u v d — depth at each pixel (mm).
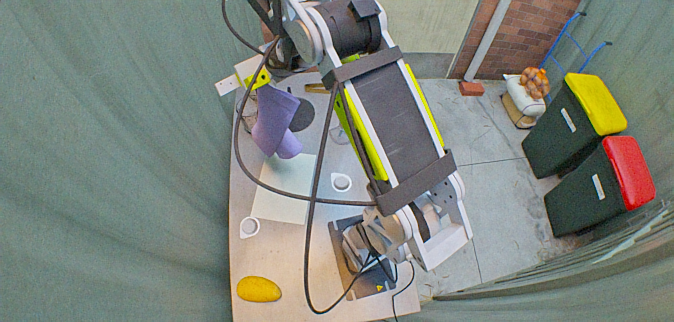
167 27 475
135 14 375
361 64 217
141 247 377
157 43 464
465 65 2207
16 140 140
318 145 822
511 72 2296
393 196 228
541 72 1710
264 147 665
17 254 126
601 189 1152
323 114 874
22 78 140
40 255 162
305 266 234
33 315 123
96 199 269
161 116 467
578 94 1233
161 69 499
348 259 602
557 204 1620
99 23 259
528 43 1932
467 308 869
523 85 1933
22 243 144
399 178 235
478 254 1654
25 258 135
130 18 336
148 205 398
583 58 1520
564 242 1648
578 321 243
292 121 826
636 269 281
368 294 624
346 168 788
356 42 226
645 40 830
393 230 249
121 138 362
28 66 146
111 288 263
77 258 231
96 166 275
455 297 1222
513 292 763
